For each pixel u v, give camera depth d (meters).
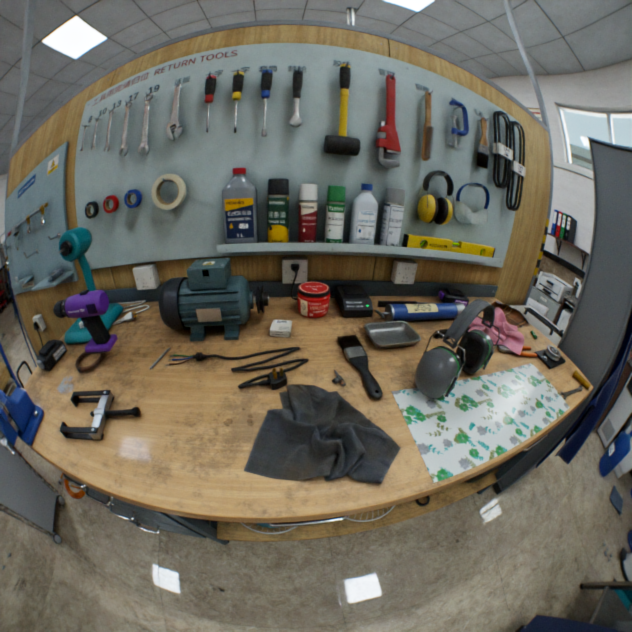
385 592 0.484
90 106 0.332
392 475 0.318
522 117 0.522
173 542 0.633
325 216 0.735
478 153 0.615
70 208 0.557
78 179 0.497
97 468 0.251
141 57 0.293
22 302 0.658
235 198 0.605
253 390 0.474
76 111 0.312
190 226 0.691
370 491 0.297
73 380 0.409
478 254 0.785
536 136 0.564
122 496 0.229
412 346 0.627
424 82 0.496
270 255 0.801
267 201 0.640
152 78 0.380
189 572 0.510
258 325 0.692
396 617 0.313
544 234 0.854
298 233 0.702
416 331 0.695
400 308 0.710
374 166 0.663
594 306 0.441
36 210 0.436
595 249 0.397
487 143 0.584
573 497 0.442
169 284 0.568
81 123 0.362
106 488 0.227
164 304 0.550
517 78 1.007
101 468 0.255
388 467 0.330
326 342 0.633
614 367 0.338
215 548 0.667
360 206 0.663
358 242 0.720
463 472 0.304
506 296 1.027
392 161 0.621
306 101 0.536
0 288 1.994
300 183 0.672
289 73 0.476
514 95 1.361
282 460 0.341
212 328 0.666
